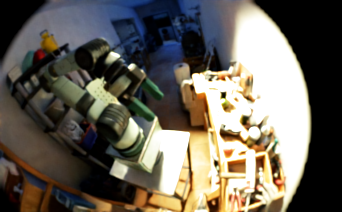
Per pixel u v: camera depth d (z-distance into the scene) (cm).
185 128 185.6
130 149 49.9
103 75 25.8
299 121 21.6
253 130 48.2
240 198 38.8
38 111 76.1
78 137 134.0
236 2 35.7
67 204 41.1
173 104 230.8
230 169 51.8
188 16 236.4
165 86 282.0
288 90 28.5
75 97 38.9
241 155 54.0
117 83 24.0
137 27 438.7
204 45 210.2
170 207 117.0
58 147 129.0
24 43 56.6
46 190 43.9
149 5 396.9
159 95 34.4
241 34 60.9
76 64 23.9
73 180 141.5
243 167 48.6
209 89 99.2
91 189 113.5
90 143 133.8
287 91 29.7
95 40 21.3
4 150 22.3
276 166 36.6
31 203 32.1
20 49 54.6
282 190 25.3
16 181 31.7
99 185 133.4
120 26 436.9
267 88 52.5
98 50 21.5
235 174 43.0
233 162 51.2
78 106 39.6
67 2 82.2
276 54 29.1
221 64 155.6
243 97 82.0
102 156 163.4
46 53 93.6
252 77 72.2
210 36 158.3
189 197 117.9
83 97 40.9
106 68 23.2
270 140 45.3
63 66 25.3
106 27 227.0
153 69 377.1
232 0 38.2
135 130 52.0
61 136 102.7
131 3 289.5
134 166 57.0
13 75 46.3
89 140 132.2
